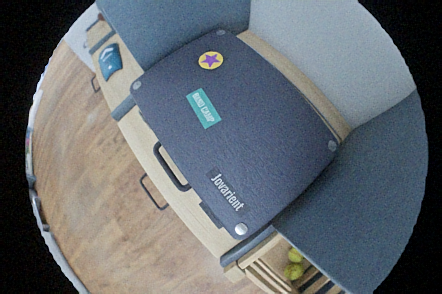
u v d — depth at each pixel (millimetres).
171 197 386
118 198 816
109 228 786
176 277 743
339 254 116
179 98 313
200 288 732
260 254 311
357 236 115
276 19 343
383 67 182
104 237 775
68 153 864
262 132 301
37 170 848
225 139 299
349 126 408
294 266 630
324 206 229
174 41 337
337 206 196
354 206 160
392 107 216
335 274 96
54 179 833
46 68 1168
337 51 275
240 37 457
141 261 757
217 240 369
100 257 748
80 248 749
